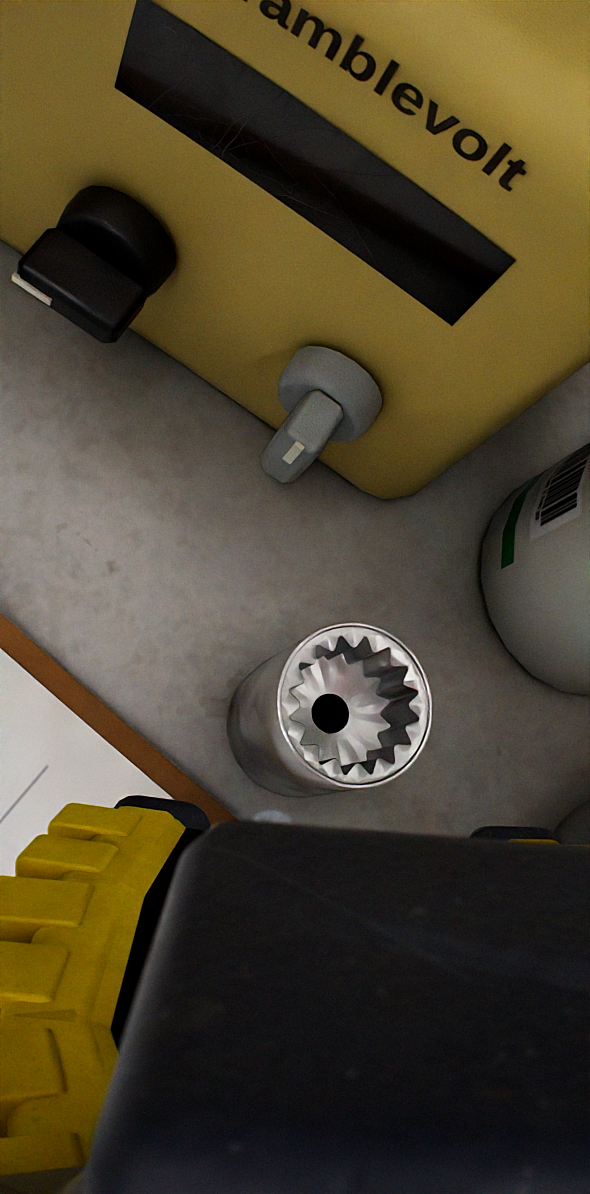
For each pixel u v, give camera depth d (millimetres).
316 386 206
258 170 174
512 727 265
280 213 181
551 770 266
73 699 227
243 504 253
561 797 266
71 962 96
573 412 293
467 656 265
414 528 268
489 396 198
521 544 247
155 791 228
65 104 183
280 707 202
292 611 252
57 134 192
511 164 145
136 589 240
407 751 210
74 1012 88
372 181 163
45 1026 86
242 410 259
